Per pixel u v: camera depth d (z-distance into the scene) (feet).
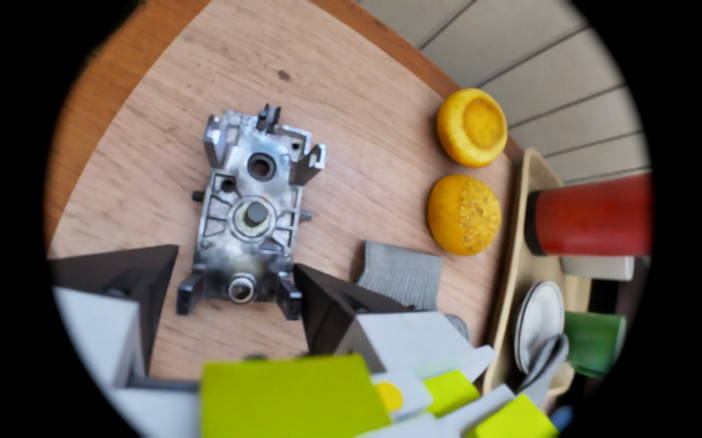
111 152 0.350
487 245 0.613
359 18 0.628
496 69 1.043
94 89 0.336
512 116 1.268
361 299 0.300
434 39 1.029
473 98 0.608
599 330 0.703
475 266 0.720
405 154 0.637
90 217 0.326
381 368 0.187
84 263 0.164
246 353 0.420
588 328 0.746
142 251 0.249
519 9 0.738
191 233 0.403
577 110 1.019
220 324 0.407
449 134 0.603
